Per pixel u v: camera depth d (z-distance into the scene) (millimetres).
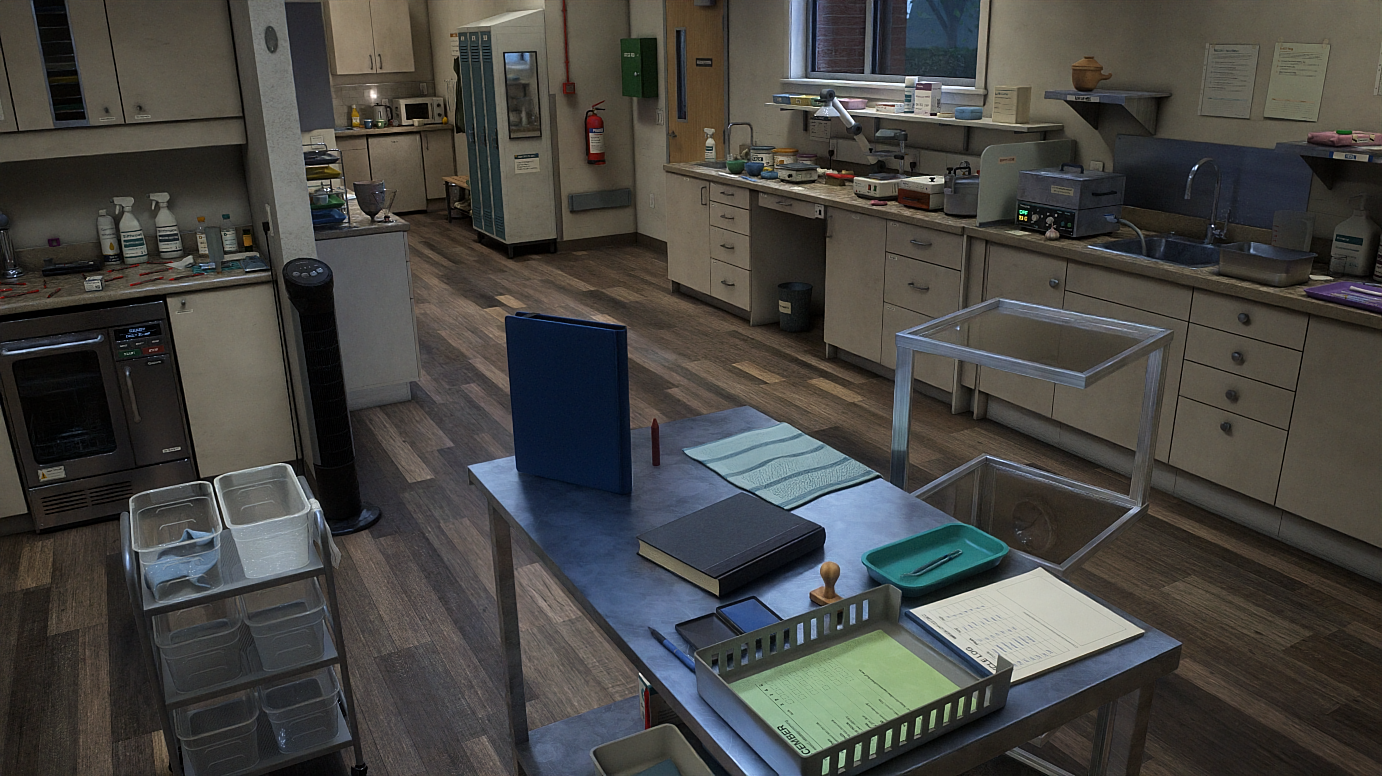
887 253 5115
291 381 4176
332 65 10397
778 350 5930
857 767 1220
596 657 3033
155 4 3778
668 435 2288
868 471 2065
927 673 1412
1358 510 3285
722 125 7419
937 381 4956
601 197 8716
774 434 2272
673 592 1644
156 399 3901
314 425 3730
